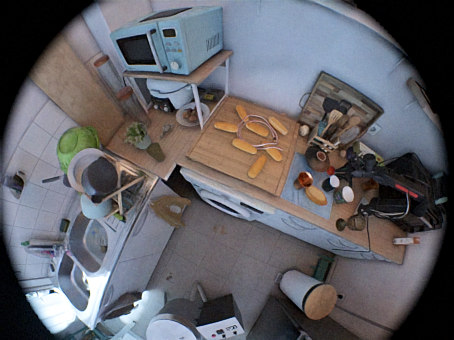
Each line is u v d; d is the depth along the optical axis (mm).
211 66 542
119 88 760
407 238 487
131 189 771
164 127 814
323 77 524
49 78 298
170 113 906
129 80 629
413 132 392
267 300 1295
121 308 803
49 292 507
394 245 591
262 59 606
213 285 1365
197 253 1474
